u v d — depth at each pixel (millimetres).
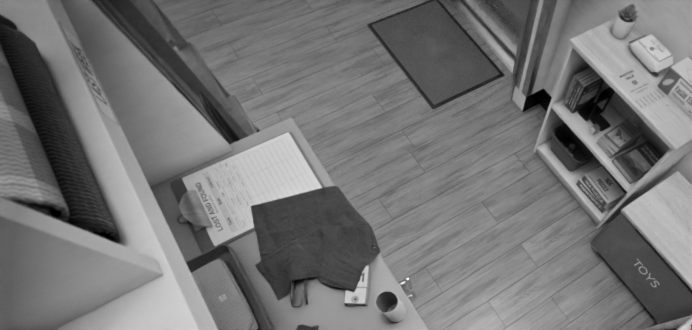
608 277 1696
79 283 230
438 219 1736
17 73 277
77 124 305
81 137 301
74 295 236
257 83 1928
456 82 2013
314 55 2017
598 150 1486
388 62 2036
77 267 219
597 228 1766
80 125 305
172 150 678
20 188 207
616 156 1482
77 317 253
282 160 749
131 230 278
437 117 1934
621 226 1446
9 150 216
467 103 1978
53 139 264
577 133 1513
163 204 704
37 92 279
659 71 1210
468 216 1752
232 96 1436
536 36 1577
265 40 2029
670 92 1191
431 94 1974
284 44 2029
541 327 1596
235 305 621
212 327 276
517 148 1902
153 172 693
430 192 1781
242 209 707
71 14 456
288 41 2038
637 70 1234
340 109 1909
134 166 314
